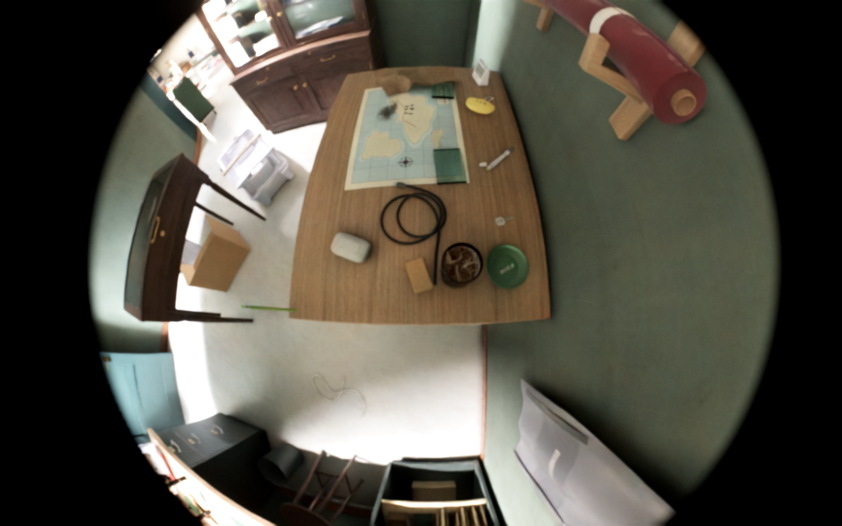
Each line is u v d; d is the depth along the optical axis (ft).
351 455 3.636
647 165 0.665
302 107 4.798
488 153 1.967
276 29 2.298
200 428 2.239
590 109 0.971
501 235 1.779
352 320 1.616
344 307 1.636
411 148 1.964
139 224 1.596
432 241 1.760
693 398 0.349
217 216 4.144
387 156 1.941
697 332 0.421
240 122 5.933
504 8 1.607
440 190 1.862
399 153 1.950
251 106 4.081
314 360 4.139
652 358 0.644
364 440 3.753
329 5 2.577
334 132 2.034
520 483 1.665
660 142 0.548
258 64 3.021
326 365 4.127
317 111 5.072
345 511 2.944
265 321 4.284
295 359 4.122
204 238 4.747
